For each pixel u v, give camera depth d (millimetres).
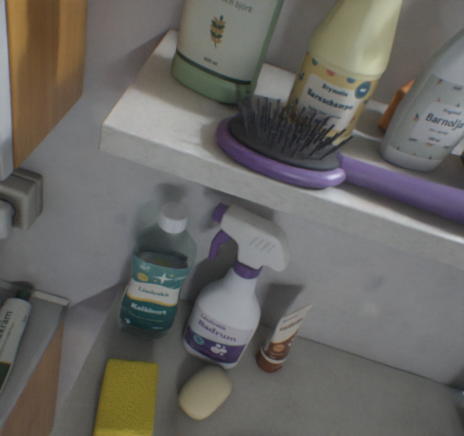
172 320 676
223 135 364
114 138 359
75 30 481
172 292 633
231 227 548
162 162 366
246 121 375
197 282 732
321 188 370
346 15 353
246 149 357
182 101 404
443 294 667
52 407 1009
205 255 693
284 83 479
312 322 748
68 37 469
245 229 543
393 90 499
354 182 374
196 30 388
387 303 695
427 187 367
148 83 409
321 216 375
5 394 685
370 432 691
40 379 818
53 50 445
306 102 390
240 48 385
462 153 462
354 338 755
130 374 608
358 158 416
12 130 420
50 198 670
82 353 904
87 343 881
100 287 775
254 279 595
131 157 368
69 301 811
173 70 422
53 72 459
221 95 412
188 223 659
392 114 450
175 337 710
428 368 771
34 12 391
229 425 641
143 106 383
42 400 891
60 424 588
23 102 418
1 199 619
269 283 708
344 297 702
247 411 661
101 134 359
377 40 356
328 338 766
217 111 408
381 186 370
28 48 398
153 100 393
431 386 776
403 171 421
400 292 677
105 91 552
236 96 412
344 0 355
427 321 705
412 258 635
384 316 713
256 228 540
